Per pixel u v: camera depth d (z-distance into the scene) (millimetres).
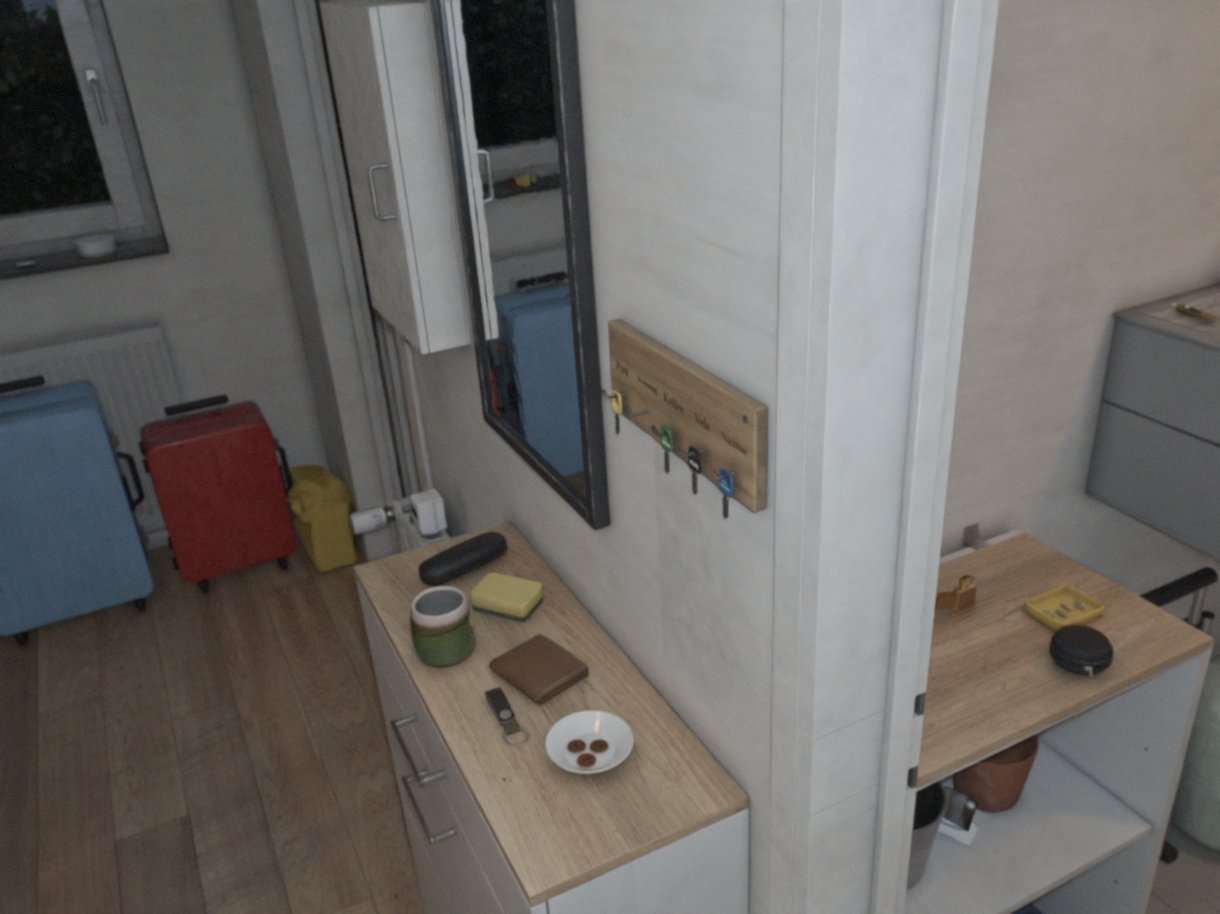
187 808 2455
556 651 1423
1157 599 1793
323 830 2365
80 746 2673
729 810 1181
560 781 1227
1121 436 1755
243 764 2576
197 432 3084
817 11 723
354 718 2705
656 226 1040
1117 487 1790
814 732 994
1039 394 1696
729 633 1129
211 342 3391
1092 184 1561
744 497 985
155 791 2510
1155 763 1619
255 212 3298
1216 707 2039
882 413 868
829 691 980
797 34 749
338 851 2307
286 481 3698
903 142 767
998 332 1593
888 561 946
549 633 1491
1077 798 1712
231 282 3347
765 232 870
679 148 961
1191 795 2115
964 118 770
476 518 2002
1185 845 2191
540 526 1645
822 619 935
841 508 890
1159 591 1805
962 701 1373
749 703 1129
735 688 1151
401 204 1588
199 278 3298
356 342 3062
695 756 1251
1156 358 1657
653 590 1292
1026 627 1507
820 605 926
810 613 940
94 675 2938
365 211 1799
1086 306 1664
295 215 2990
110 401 3223
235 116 3165
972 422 1646
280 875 2258
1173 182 1644
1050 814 1685
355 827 2367
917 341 849
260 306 3419
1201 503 1652
